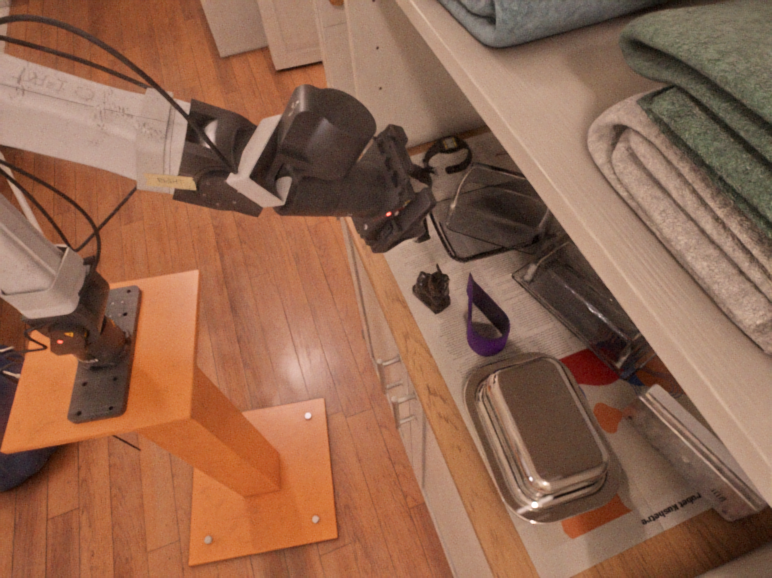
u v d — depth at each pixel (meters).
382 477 1.322
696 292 0.256
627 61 0.271
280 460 1.347
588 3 0.361
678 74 0.241
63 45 2.570
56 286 0.511
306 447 1.363
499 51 0.381
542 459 0.496
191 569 1.225
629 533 0.515
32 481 1.360
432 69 0.742
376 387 1.462
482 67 0.371
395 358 0.753
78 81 0.368
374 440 1.377
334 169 0.418
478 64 0.373
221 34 2.355
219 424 0.921
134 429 0.622
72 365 0.670
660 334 0.250
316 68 2.353
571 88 0.352
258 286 1.680
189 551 1.236
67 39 2.600
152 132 0.373
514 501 0.521
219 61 2.423
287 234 1.800
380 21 0.654
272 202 0.417
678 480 0.541
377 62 0.700
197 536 1.253
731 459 0.494
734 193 0.222
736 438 0.223
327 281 1.678
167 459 1.375
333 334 1.566
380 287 0.698
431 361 0.632
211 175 0.397
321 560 1.222
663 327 0.247
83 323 0.557
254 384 1.486
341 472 1.334
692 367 0.236
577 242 0.297
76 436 0.615
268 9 2.105
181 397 0.637
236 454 0.993
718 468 0.500
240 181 0.388
